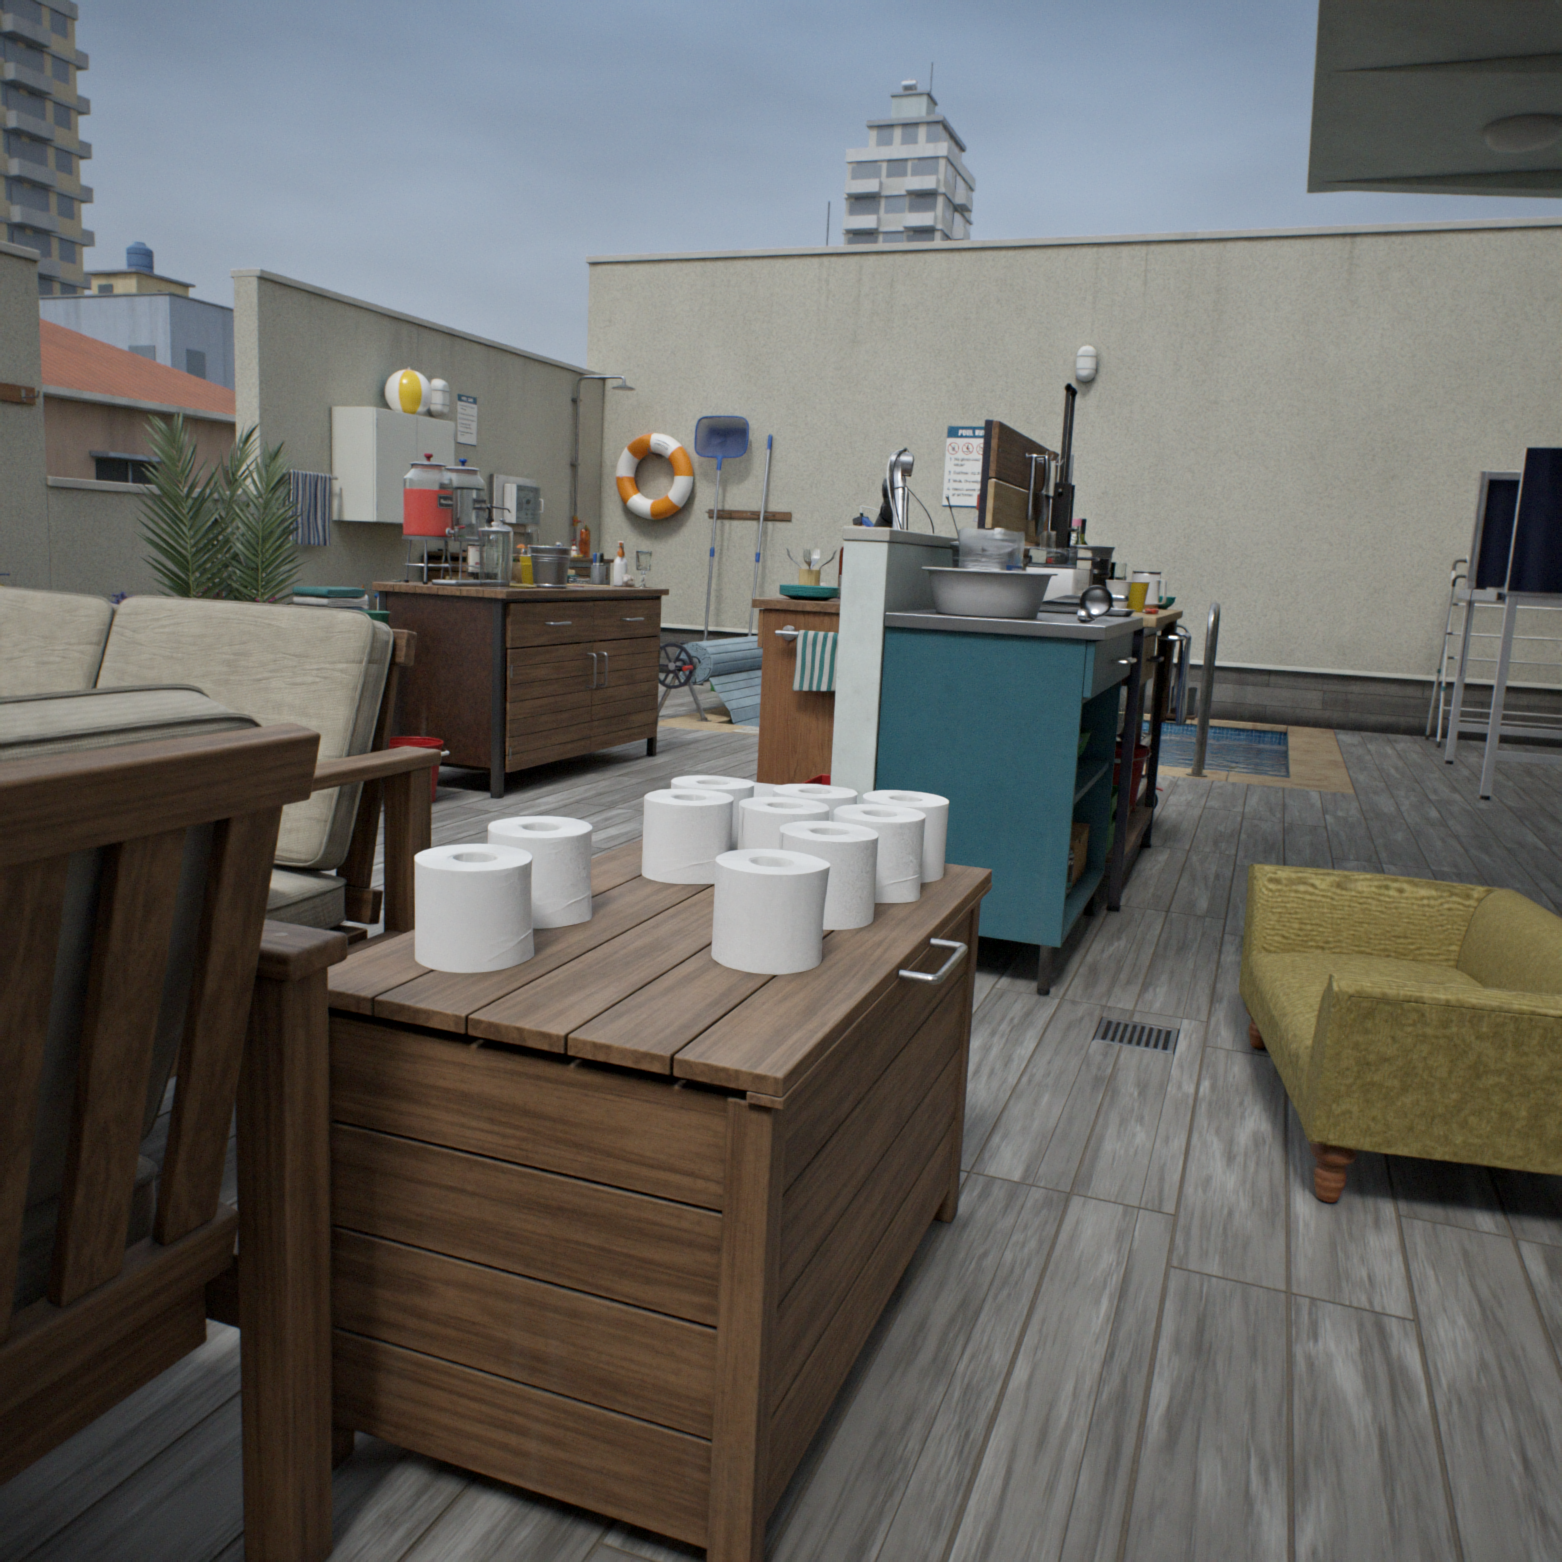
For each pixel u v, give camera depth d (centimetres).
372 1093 120.6
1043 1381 148.5
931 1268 171.4
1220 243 819.2
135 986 89.9
